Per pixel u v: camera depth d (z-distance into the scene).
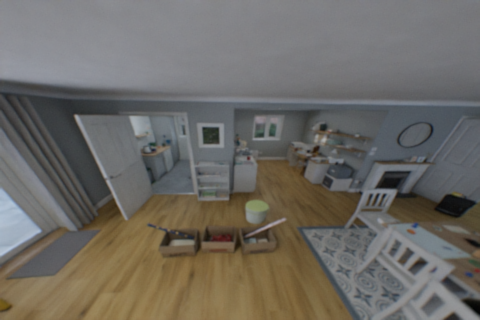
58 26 0.528
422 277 0.963
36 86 1.714
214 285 1.566
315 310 1.374
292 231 2.316
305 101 2.515
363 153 3.166
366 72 1.020
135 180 2.723
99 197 2.858
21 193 1.923
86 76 1.228
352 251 1.983
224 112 2.553
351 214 2.740
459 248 1.299
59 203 2.048
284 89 1.701
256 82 1.366
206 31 0.548
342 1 0.398
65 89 1.900
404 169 3.140
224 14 0.455
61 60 0.866
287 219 2.585
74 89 1.891
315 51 0.703
